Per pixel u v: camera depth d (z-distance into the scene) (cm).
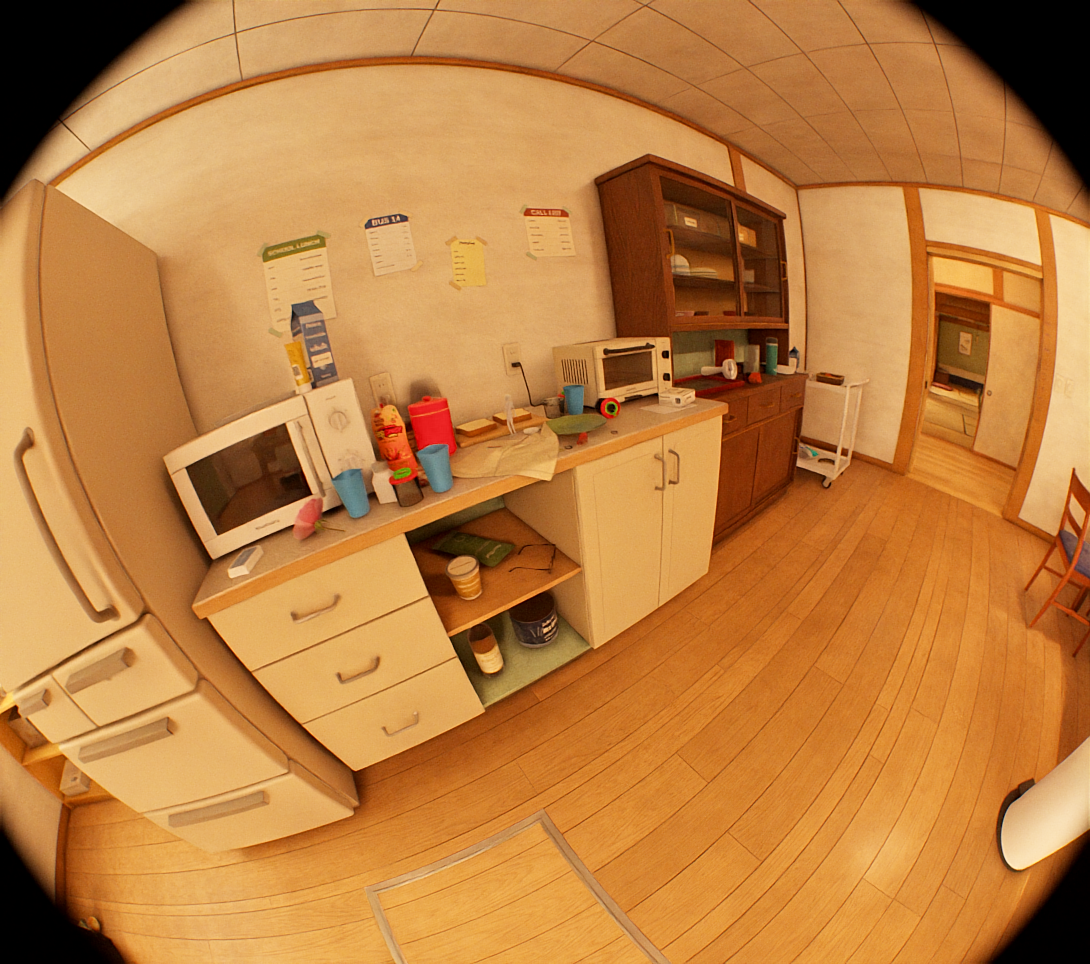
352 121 64.3
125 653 34.2
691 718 107.8
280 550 66.9
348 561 71.1
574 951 47.7
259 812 59.6
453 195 96.6
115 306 34.2
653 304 129.9
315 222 78.1
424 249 101.3
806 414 290.5
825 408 270.4
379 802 90.2
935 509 173.1
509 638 140.4
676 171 100.5
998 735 47.8
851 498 206.7
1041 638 60.7
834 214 174.2
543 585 108.1
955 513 162.8
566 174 111.4
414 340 113.4
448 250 105.5
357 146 70.9
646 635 145.1
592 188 119.4
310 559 64.1
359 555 72.1
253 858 61.1
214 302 70.9
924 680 85.7
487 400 136.8
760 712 102.7
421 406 91.7
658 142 121.1
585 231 127.3
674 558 136.9
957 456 235.0
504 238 113.2
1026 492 115.0
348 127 65.0
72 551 25.1
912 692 84.4
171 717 41.8
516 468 85.1
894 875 35.7
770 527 195.8
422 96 69.7
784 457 206.2
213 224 58.3
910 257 140.4
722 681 117.9
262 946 32.1
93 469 30.7
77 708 25.5
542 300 131.6
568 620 142.5
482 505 150.9
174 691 41.8
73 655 27.0
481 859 74.3
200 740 46.7
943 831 36.8
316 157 65.9
